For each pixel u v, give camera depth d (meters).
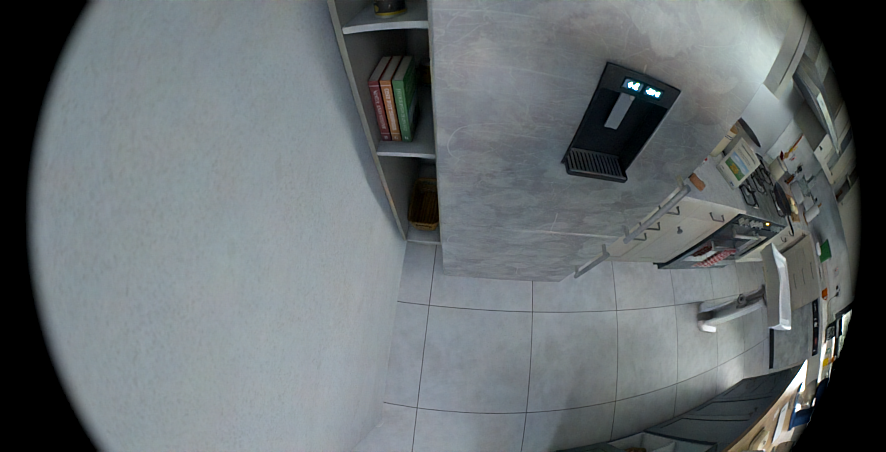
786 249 0.936
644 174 0.530
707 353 1.089
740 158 0.614
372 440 1.041
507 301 1.430
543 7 0.265
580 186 0.619
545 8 0.266
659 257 1.278
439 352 1.300
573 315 1.368
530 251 1.034
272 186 0.373
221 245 0.265
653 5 0.199
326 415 0.535
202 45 0.164
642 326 1.287
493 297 1.444
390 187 1.033
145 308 0.129
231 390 0.240
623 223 0.754
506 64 0.364
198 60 0.167
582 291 1.435
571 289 1.445
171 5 0.088
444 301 1.439
